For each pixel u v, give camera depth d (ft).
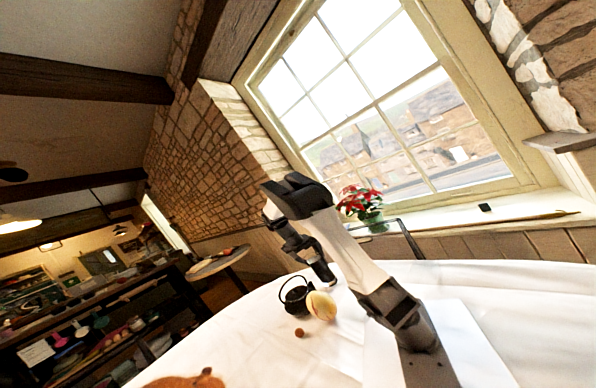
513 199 3.002
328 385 1.094
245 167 5.437
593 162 1.869
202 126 5.727
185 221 11.078
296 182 1.261
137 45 4.560
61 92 4.306
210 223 9.074
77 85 4.288
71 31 3.809
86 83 4.370
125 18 3.956
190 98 5.422
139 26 4.195
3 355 3.712
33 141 6.112
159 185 10.803
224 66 4.892
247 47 4.609
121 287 5.009
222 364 1.583
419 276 1.659
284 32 4.205
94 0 3.508
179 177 8.553
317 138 4.875
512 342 0.946
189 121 5.972
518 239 2.483
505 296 1.184
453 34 2.759
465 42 2.729
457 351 0.966
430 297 1.401
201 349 1.891
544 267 1.266
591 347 0.819
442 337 1.060
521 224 2.342
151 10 4.001
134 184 13.354
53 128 5.931
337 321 1.536
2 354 3.711
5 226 7.155
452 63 2.939
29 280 18.188
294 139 5.538
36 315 6.371
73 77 4.255
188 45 4.511
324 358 1.267
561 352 0.841
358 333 1.349
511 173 3.146
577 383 0.739
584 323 0.906
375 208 3.784
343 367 1.159
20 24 3.426
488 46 2.629
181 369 1.724
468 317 1.109
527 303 1.094
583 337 0.860
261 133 5.522
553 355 0.842
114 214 19.204
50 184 8.565
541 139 2.431
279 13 3.930
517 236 2.474
